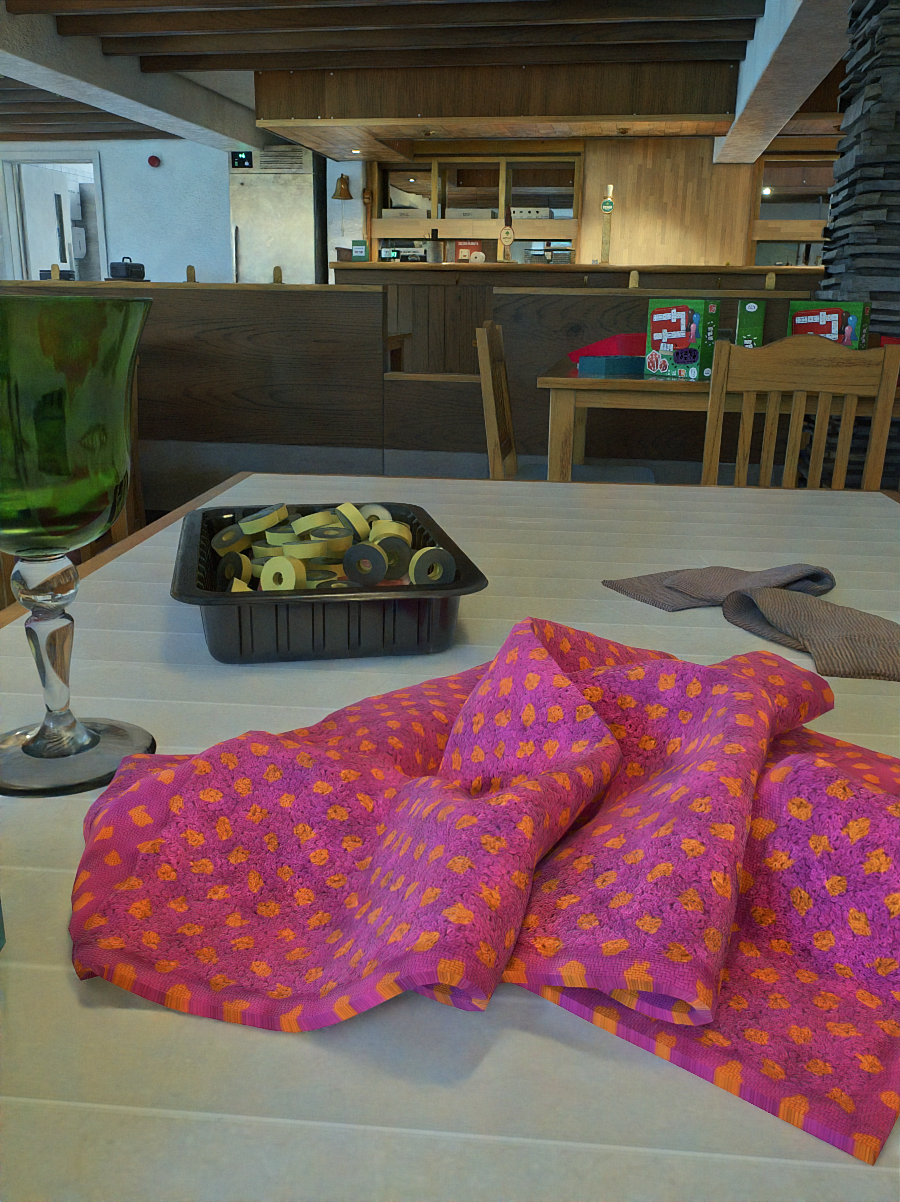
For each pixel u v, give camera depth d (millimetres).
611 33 5109
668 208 7821
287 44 5394
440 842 291
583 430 3143
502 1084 253
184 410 4017
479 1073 256
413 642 540
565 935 277
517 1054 263
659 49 5486
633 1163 230
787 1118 242
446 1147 234
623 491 1022
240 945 297
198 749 434
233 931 302
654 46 5486
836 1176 228
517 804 296
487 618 615
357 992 260
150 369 3995
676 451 3736
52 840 361
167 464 4092
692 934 266
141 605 630
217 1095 248
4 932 302
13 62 4983
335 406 3909
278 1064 258
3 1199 219
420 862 292
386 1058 261
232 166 8073
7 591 2503
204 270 9216
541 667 374
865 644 554
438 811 306
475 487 1031
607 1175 227
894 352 2046
